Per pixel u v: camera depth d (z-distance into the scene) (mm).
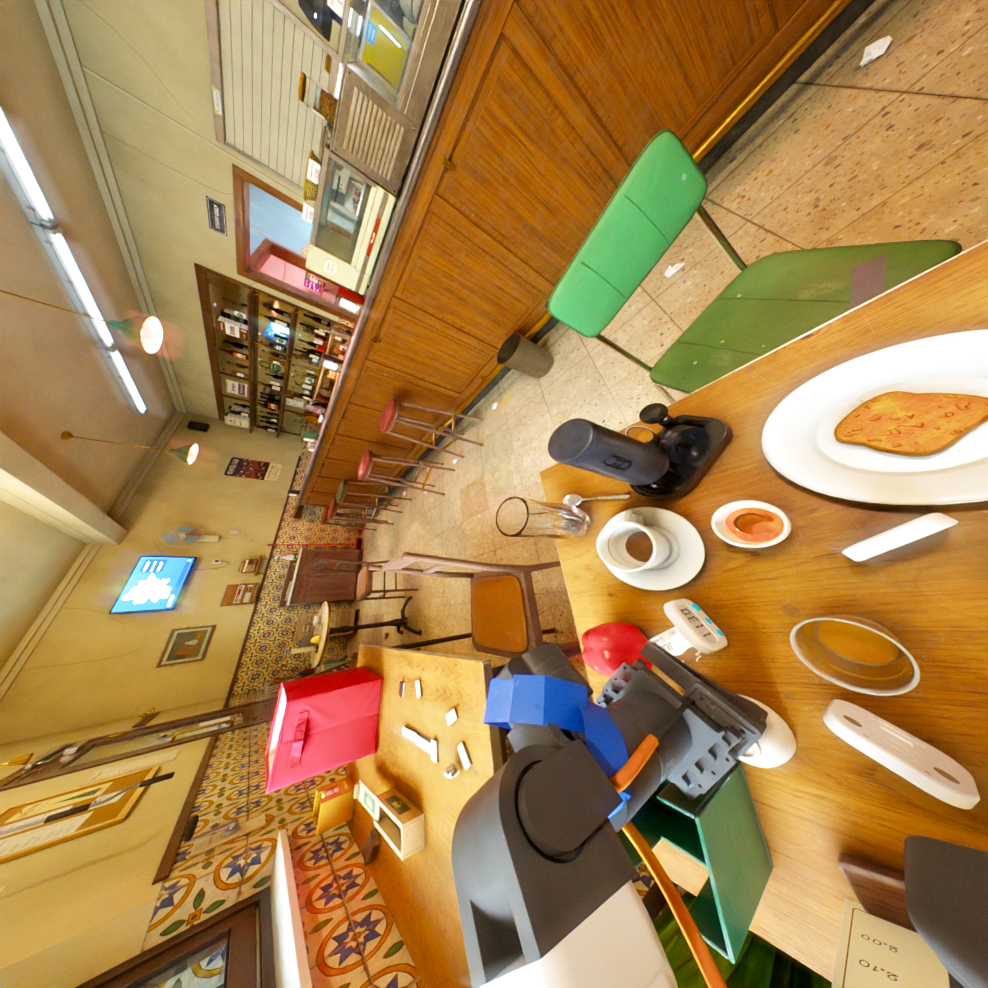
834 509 278
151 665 3292
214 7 1730
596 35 965
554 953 105
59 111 1933
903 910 199
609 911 118
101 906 848
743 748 220
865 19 981
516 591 1021
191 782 1515
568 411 1698
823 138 999
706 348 699
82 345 2623
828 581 271
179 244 2781
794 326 573
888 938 193
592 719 202
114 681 3102
